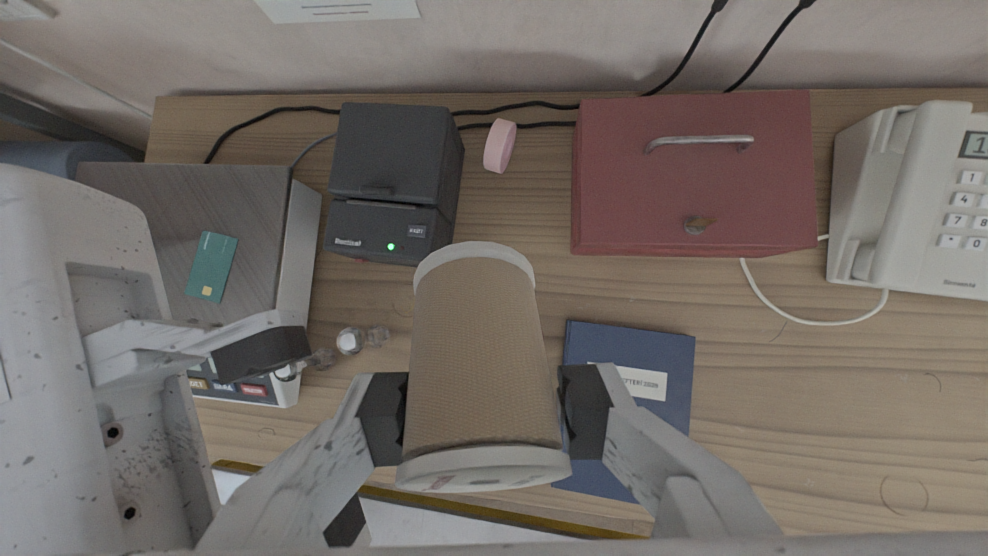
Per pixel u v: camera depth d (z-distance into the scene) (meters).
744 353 0.439
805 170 0.368
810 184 0.366
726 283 0.450
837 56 0.428
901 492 0.403
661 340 0.436
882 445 0.410
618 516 0.439
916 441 0.406
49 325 0.082
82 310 0.096
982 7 0.352
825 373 0.425
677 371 0.430
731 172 0.378
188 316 0.429
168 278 0.438
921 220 0.363
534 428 0.069
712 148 0.383
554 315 0.474
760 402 0.431
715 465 0.061
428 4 0.396
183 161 0.576
